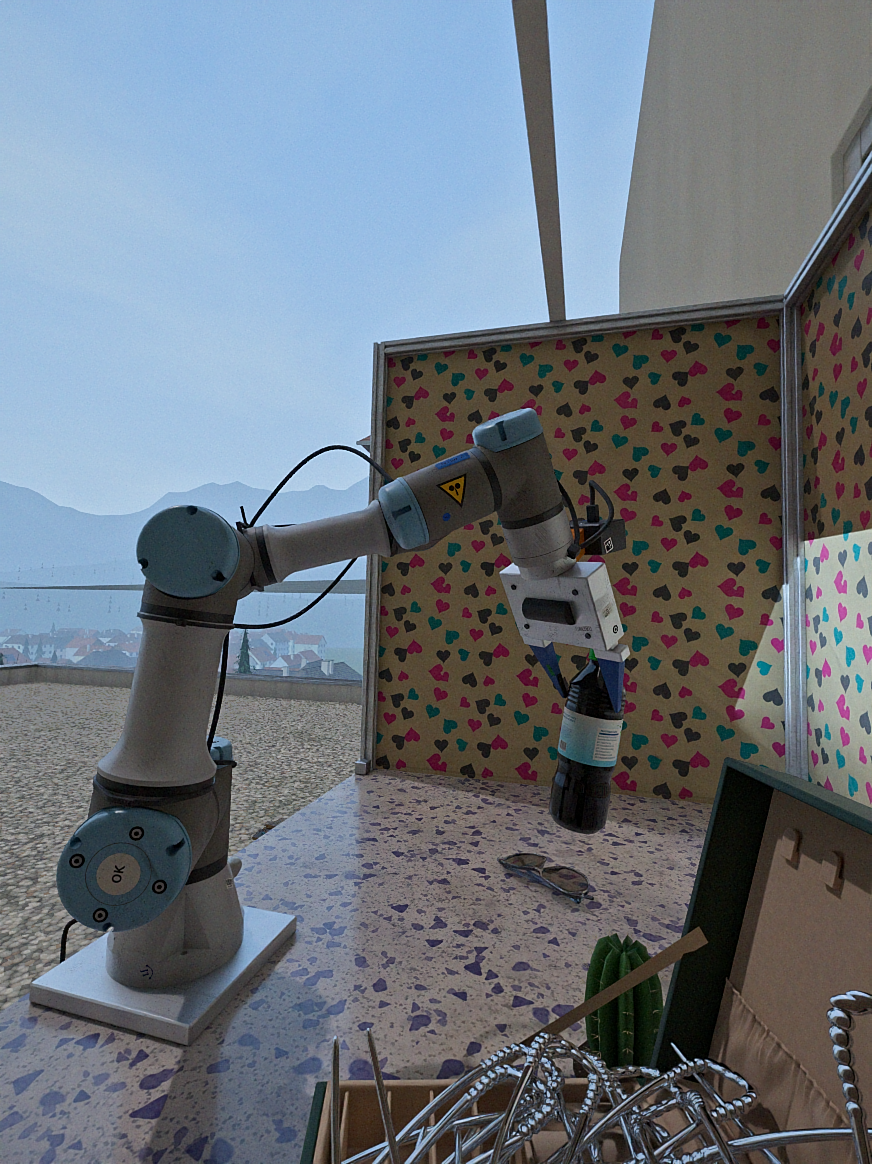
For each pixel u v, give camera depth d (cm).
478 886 73.3
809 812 27.5
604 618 51.6
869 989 22.1
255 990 52.2
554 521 50.3
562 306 115.1
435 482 46.9
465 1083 26.1
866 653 81.6
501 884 74.1
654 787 111.9
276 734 525.6
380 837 88.6
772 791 30.4
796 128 135.8
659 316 115.4
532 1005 51.1
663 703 112.5
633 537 116.1
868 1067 21.3
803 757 102.7
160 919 51.1
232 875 58.2
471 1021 48.9
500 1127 21.5
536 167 79.8
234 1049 45.1
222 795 54.3
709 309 112.8
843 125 111.9
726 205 197.9
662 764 111.8
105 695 732.2
